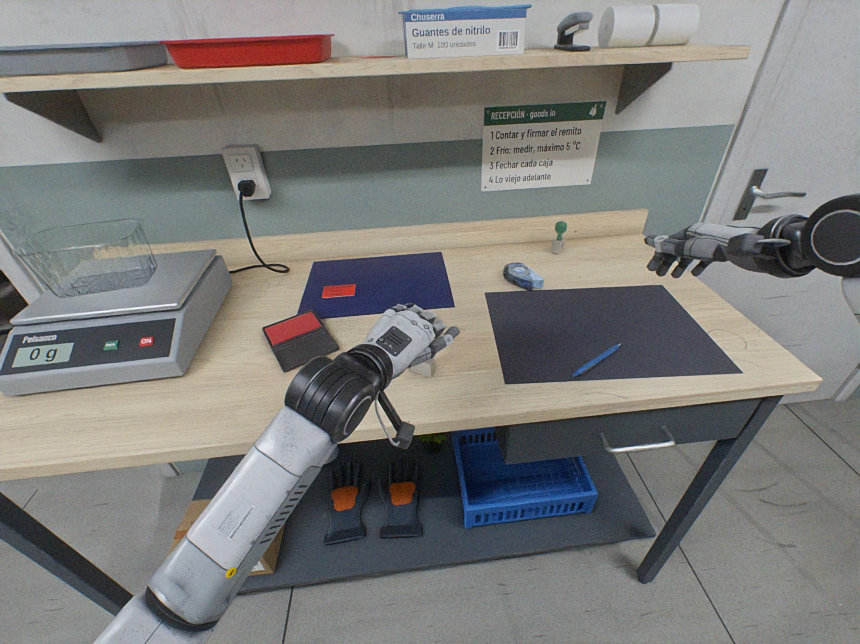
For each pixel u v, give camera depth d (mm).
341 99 890
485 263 1040
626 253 1061
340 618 1190
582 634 1141
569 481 1329
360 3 795
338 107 899
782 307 1427
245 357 766
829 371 1679
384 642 1140
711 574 1254
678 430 738
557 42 825
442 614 1190
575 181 1059
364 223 1066
